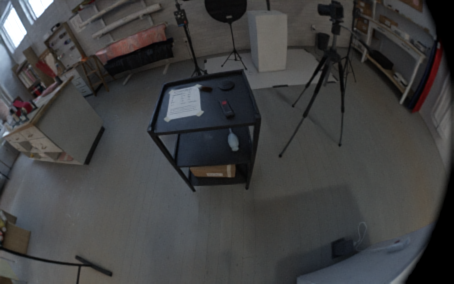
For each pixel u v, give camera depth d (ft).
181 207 3.662
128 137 6.094
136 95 8.208
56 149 4.595
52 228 3.933
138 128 6.273
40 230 3.914
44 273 2.471
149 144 5.489
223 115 1.898
